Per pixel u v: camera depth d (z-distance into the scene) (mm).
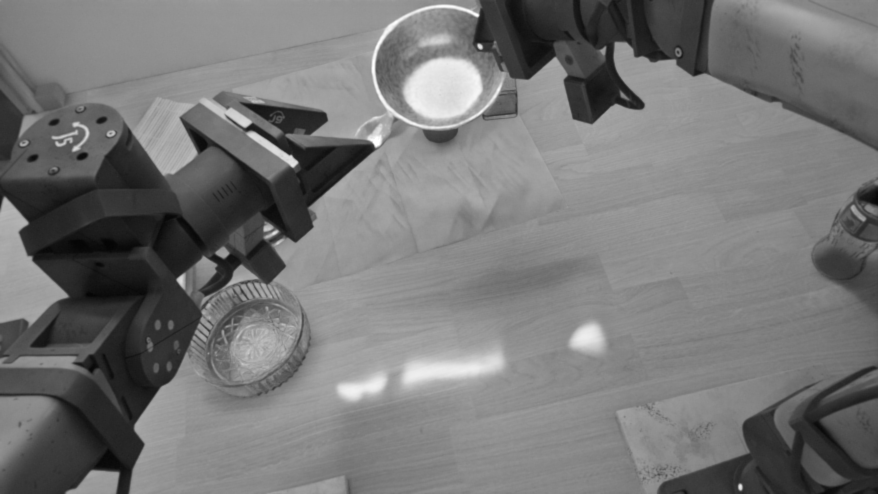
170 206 384
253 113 443
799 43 294
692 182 776
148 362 355
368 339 698
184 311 395
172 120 904
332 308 723
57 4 855
